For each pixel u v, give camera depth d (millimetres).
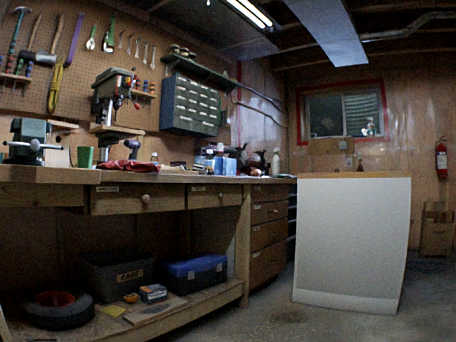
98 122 1275
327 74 3554
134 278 1328
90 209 886
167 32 1996
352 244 1550
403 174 1382
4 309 802
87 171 824
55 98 1247
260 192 1893
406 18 2083
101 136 1267
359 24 2415
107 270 1170
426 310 1247
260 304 1740
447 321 1022
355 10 1965
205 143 2465
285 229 2226
